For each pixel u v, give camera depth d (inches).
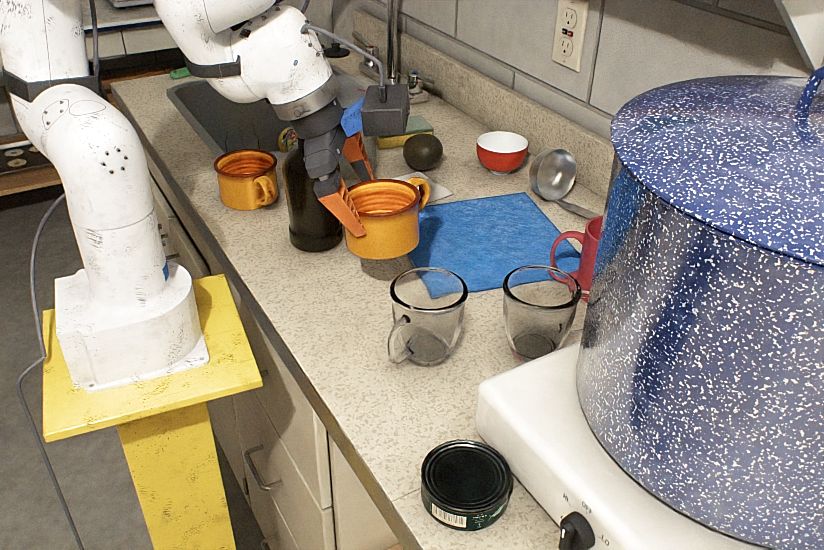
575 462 24.97
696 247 18.57
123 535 66.63
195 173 49.85
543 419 26.64
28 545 65.64
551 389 27.95
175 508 36.26
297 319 36.72
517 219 45.03
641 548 22.27
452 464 27.60
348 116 32.03
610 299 22.73
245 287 39.09
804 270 16.80
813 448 19.09
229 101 66.14
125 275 28.91
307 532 45.36
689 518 23.11
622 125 22.36
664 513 23.26
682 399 20.69
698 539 22.48
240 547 65.76
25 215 113.92
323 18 80.52
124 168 26.63
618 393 23.07
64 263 103.04
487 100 56.01
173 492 35.63
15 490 70.61
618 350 22.63
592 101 47.28
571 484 24.45
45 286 98.42
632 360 22.01
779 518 20.72
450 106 60.51
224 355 32.14
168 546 37.51
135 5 102.21
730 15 36.90
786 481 19.95
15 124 119.10
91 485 71.22
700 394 20.16
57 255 104.71
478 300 38.25
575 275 38.62
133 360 30.13
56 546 65.59
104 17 98.90
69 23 28.33
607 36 44.58
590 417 25.24
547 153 45.66
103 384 30.17
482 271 40.29
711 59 38.59
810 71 34.08
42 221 31.90
